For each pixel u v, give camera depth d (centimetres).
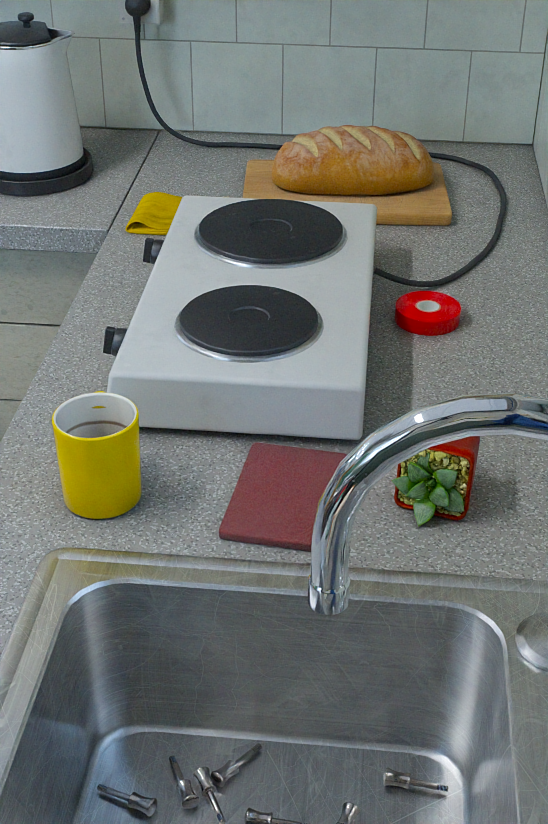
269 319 126.5
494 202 174.0
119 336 129.1
